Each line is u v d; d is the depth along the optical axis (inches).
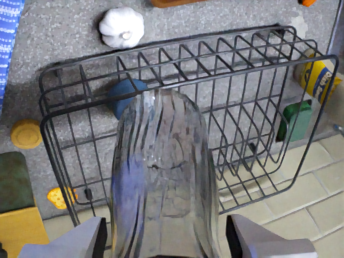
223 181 29.38
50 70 17.30
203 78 15.86
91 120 21.85
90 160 24.33
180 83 15.63
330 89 19.47
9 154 21.07
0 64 16.21
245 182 29.23
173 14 18.36
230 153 29.13
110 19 16.05
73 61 17.52
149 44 19.30
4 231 18.49
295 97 26.60
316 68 22.32
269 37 21.56
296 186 28.73
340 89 20.60
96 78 16.27
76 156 23.61
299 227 26.03
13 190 18.95
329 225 25.95
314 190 28.35
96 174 25.55
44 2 15.50
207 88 23.12
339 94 20.67
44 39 16.93
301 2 20.17
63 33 17.07
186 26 19.17
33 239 19.89
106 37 16.74
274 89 25.31
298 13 20.77
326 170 29.82
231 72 16.15
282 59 23.35
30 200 18.89
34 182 24.00
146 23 18.26
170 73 21.26
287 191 28.42
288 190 28.48
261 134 27.17
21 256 4.71
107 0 16.57
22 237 19.41
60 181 17.51
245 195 28.37
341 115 20.87
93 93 20.45
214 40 20.47
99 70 19.46
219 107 24.78
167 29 18.95
